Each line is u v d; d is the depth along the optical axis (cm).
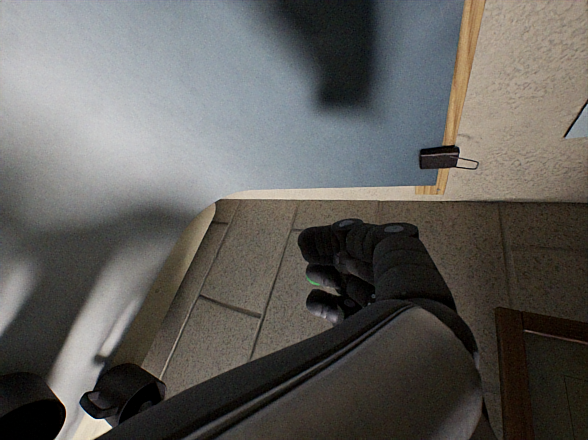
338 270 15.1
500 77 22.8
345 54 22.5
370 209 48.1
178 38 25.3
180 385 45.1
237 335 45.7
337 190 49.4
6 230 31.7
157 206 49.5
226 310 49.7
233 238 59.9
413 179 36.1
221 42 24.5
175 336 51.5
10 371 32.4
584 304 28.6
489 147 30.2
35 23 26.5
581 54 19.5
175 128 39.5
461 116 27.5
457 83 22.3
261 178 47.8
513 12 18.5
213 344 46.8
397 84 23.7
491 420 26.9
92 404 35.8
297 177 44.0
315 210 53.8
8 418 31.7
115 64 30.5
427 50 20.4
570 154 27.9
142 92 33.9
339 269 15.0
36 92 31.0
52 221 35.8
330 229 12.4
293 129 33.2
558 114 24.3
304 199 57.0
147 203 47.7
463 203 41.1
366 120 28.6
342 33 20.9
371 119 28.3
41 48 28.5
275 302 46.0
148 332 50.3
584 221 32.8
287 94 28.2
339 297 17.3
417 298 5.6
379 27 19.8
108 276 43.0
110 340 43.7
